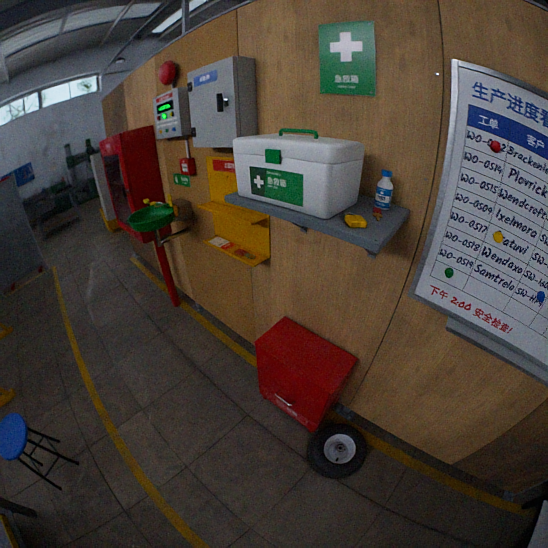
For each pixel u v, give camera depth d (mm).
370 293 844
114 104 1547
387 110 499
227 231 1260
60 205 5316
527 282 394
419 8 239
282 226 993
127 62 4849
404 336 810
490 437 618
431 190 543
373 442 1158
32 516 511
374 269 788
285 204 580
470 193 443
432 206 551
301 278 1061
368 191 672
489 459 634
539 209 304
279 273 1147
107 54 4208
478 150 373
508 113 260
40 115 3809
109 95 1546
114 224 3596
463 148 401
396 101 466
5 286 2323
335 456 1070
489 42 180
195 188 1289
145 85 1133
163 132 1123
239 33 605
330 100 589
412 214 607
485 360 581
